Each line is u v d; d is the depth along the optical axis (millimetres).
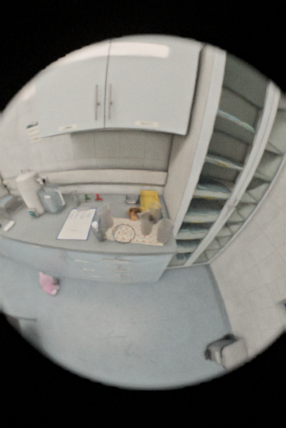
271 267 513
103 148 729
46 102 246
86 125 380
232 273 919
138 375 367
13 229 500
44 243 502
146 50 171
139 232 680
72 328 625
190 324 814
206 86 248
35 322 501
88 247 552
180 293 1111
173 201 741
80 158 748
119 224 713
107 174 833
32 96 299
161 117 398
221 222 759
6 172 611
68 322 661
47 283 774
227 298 885
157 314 909
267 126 295
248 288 671
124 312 893
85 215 739
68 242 549
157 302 1018
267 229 608
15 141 471
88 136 648
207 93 260
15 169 634
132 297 1038
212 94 250
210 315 875
